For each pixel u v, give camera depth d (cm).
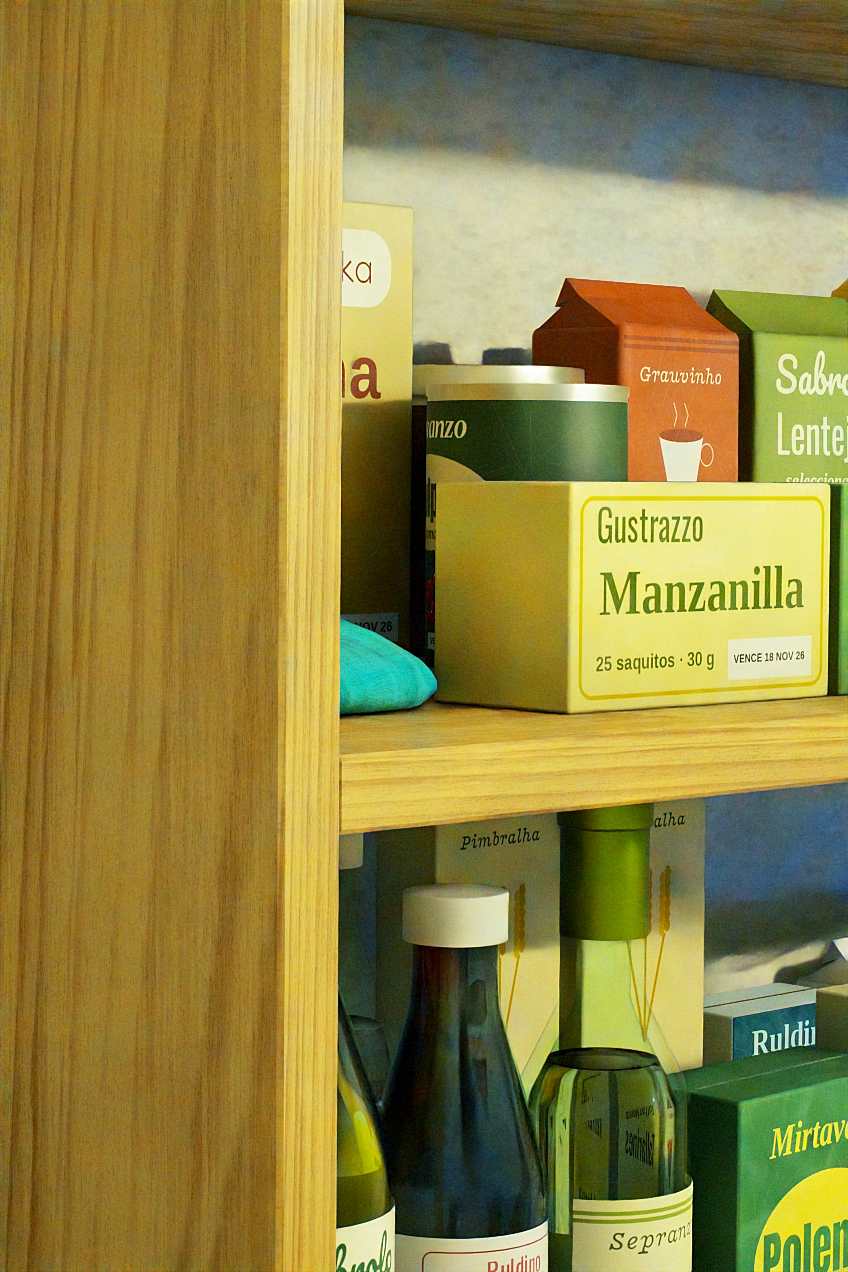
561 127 140.3
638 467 123.5
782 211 151.6
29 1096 88.3
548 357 125.2
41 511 86.9
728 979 151.4
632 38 136.3
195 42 81.0
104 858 85.2
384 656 95.1
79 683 85.8
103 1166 85.7
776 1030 132.1
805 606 103.1
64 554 86.2
